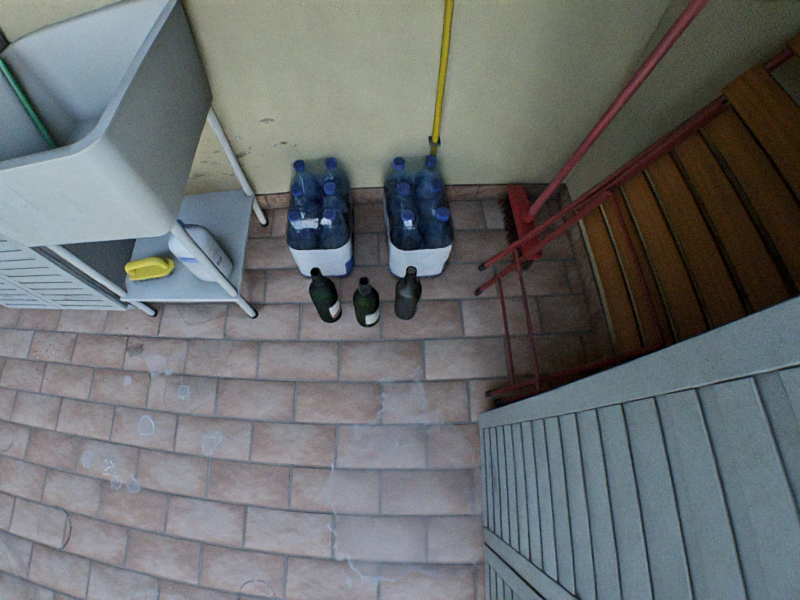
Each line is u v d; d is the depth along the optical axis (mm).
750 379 189
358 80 876
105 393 1170
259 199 1344
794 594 143
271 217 1374
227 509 955
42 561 938
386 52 796
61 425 1140
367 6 696
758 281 385
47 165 473
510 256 1154
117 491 1016
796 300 160
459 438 946
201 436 1062
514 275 1124
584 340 993
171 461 1039
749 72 395
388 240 1138
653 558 262
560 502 442
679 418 250
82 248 1028
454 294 1133
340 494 933
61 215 612
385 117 981
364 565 839
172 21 618
